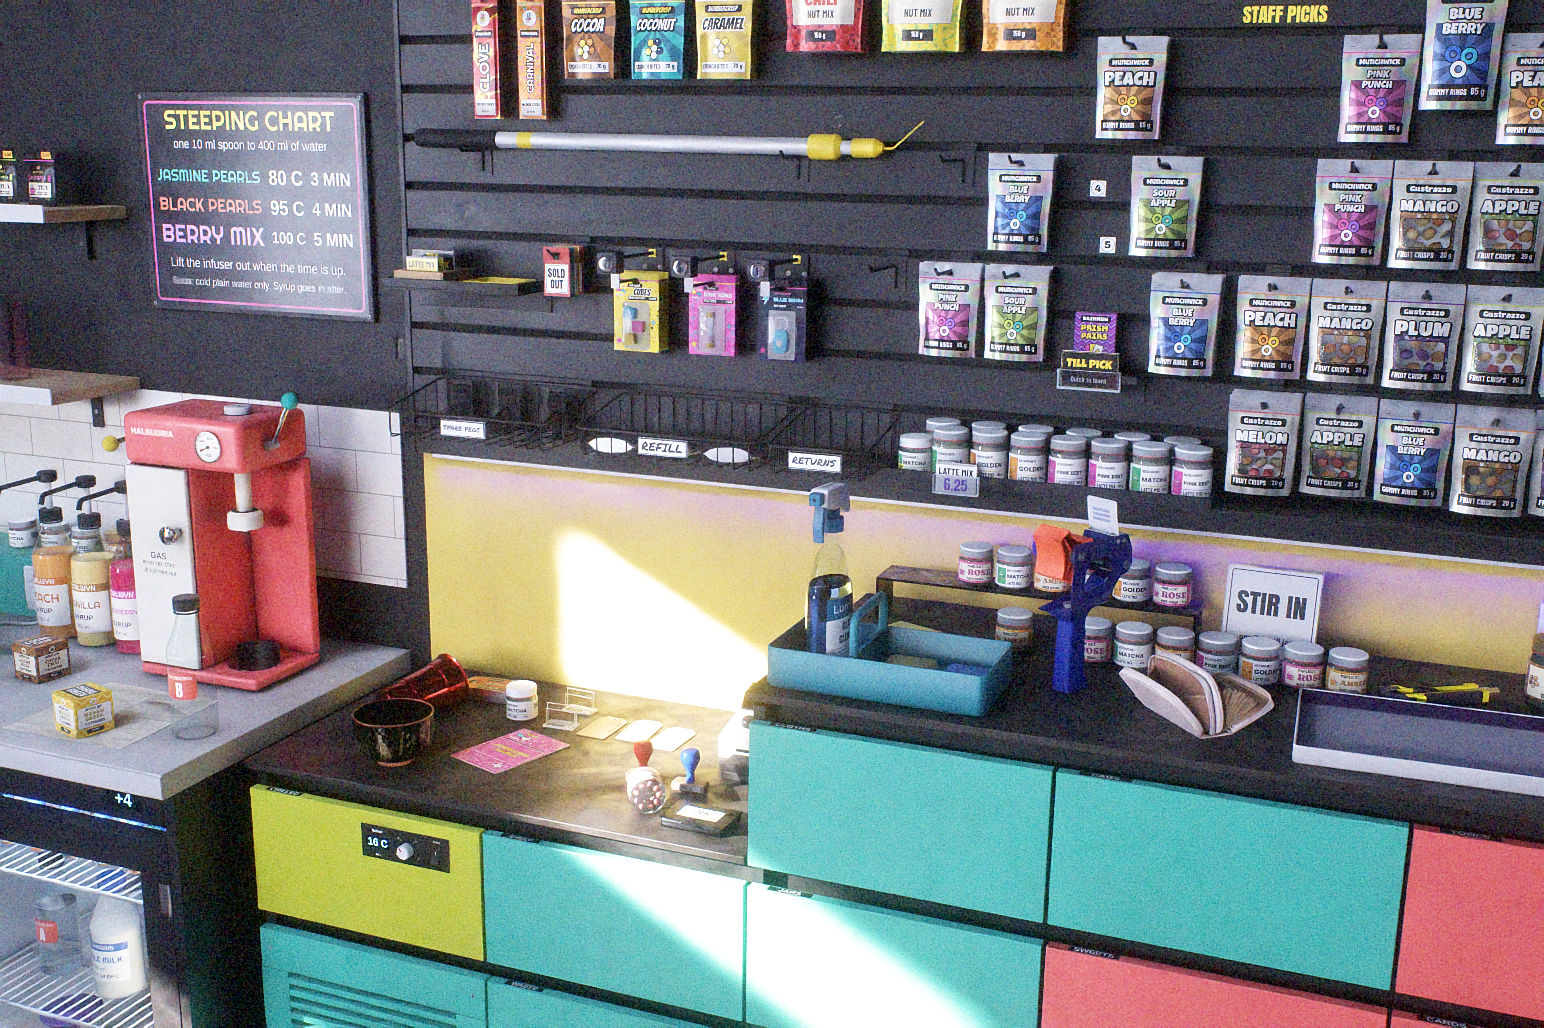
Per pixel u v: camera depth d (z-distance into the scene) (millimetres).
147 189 2808
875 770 1982
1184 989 1891
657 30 2322
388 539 2782
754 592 2543
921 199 2298
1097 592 2006
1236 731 1911
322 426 2782
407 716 2421
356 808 2314
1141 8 2114
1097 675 2102
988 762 1922
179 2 2712
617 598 2641
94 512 2802
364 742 2322
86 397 2806
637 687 2664
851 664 1988
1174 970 1895
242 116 2699
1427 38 1921
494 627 2747
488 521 2704
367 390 2740
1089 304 2224
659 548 2591
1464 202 1948
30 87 2873
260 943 2512
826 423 2412
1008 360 2287
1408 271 2076
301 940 2410
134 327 2903
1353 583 2191
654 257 2456
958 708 1946
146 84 2775
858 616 1991
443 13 2505
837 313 2367
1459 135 2005
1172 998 1899
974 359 2320
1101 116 2109
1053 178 2173
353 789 2364
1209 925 1861
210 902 2392
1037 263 2241
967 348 2246
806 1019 2100
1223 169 2119
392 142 2614
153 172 2795
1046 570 1987
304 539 2669
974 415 2338
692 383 2482
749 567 2537
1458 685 2036
